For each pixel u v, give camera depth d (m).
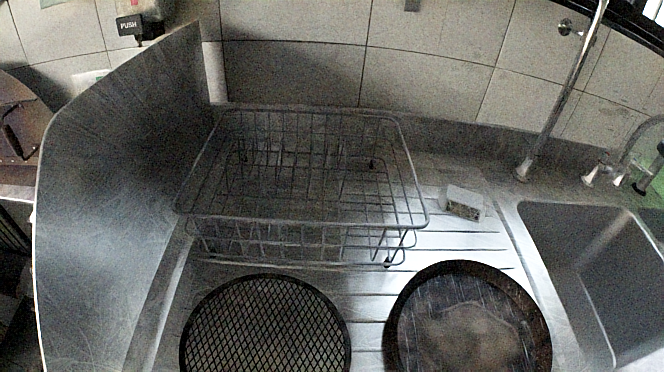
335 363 0.356
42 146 0.195
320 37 0.548
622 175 0.658
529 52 0.533
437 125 0.665
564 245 0.741
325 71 0.601
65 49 0.518
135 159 0.358
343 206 0.572
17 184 0.623
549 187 0.659
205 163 0.630
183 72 0.473
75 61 0.544
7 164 0.684
